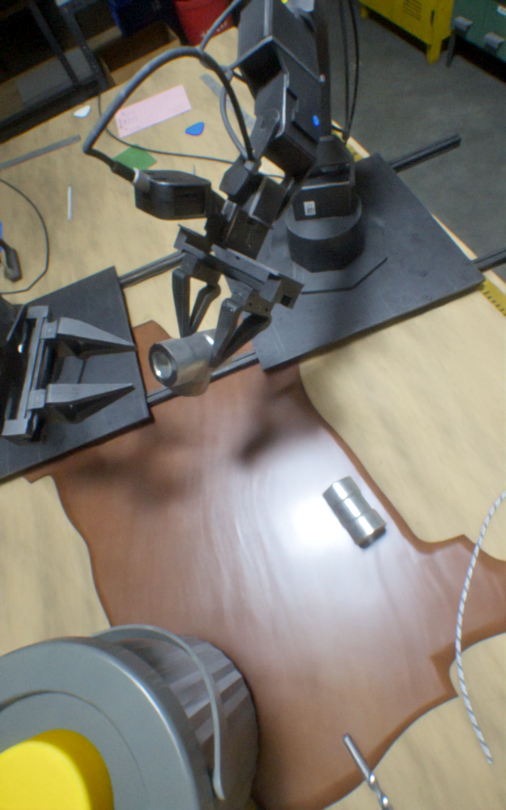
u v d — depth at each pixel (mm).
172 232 856
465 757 419
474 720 426
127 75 2070
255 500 577
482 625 460
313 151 344
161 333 743
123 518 608
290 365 656
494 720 426
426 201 1867
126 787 276
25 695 308
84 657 303
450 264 643
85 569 590
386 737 437
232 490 590
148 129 1043
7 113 2572
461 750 422
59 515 636
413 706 443
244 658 497
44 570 603
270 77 340
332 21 2688
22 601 591
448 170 1918
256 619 513
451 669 452
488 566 483
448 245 659
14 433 358
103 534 605
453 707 438
